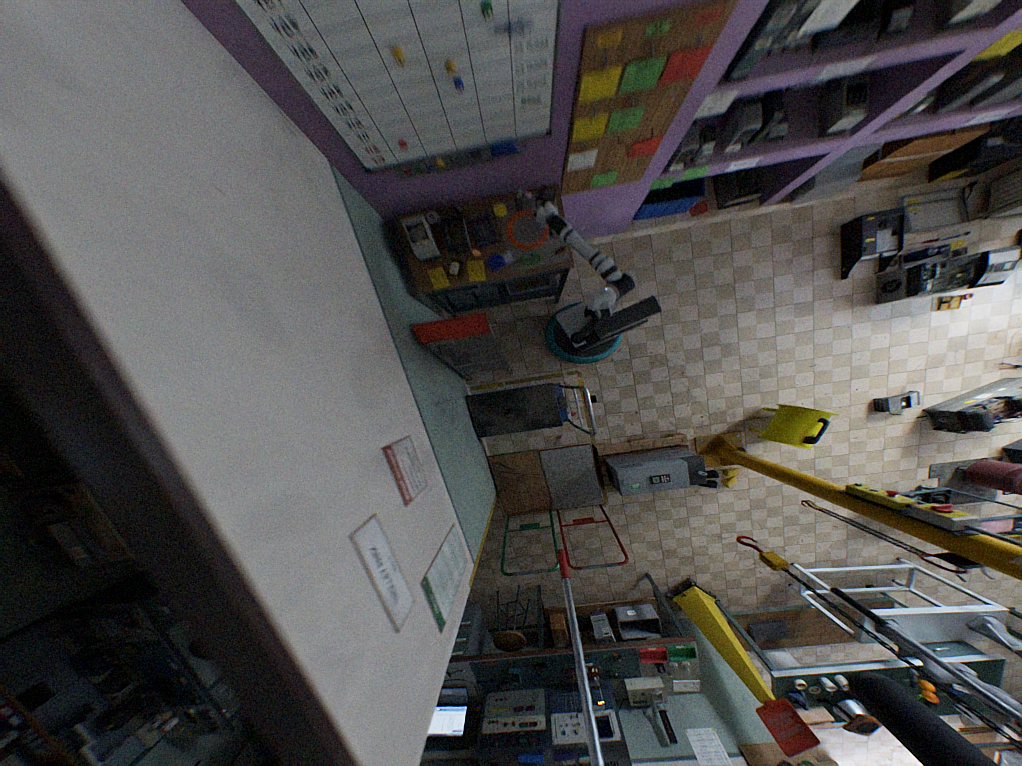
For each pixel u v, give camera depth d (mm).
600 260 1121
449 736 2143
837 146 1471
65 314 350
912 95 1214
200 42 654
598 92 967
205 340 508
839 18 906
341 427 795
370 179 1215
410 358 1390
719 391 2421
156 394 424
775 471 1888
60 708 2136
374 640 721
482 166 1239
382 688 707
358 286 1076
